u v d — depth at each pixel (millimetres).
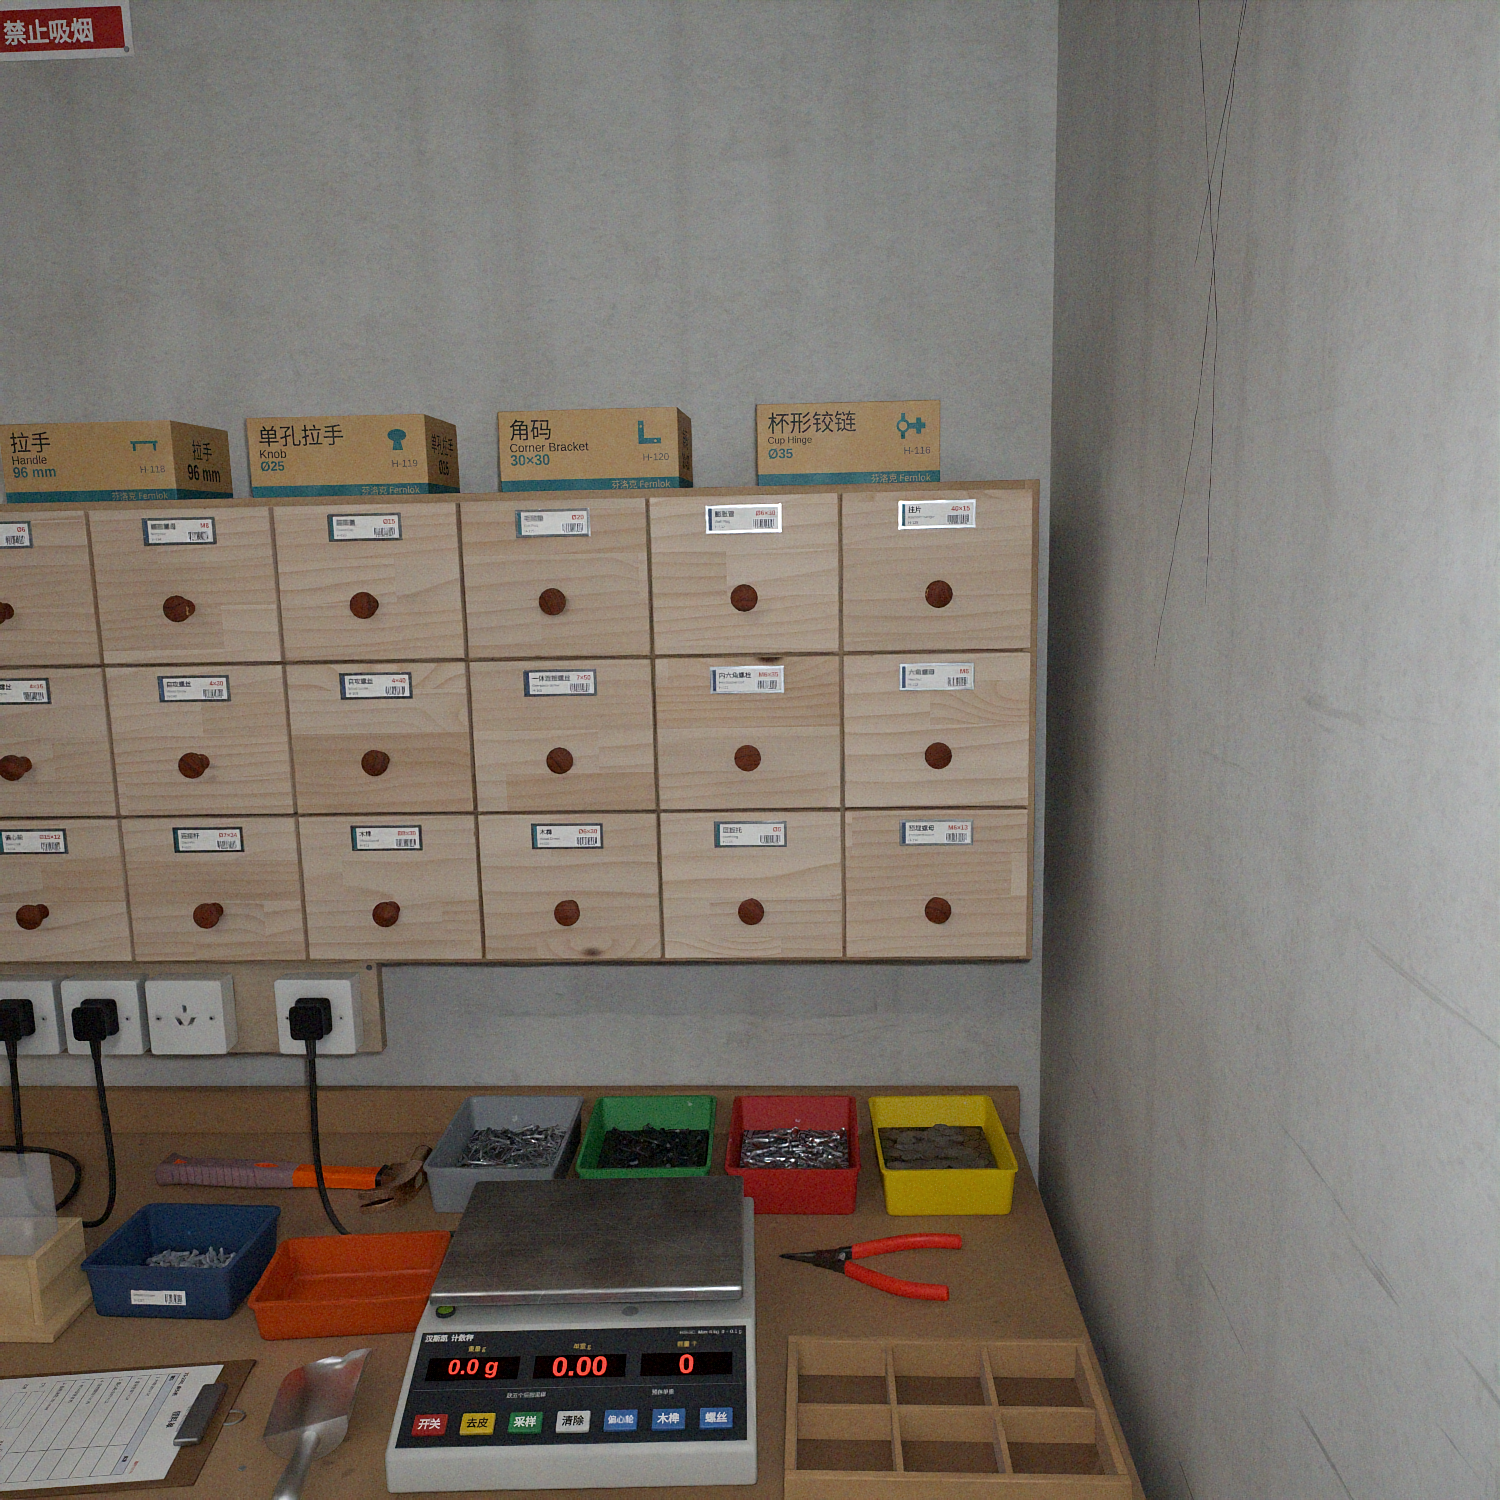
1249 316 827
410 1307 1239
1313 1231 740
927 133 1468
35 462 1356
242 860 1347
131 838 1349
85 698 1326
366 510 1279
